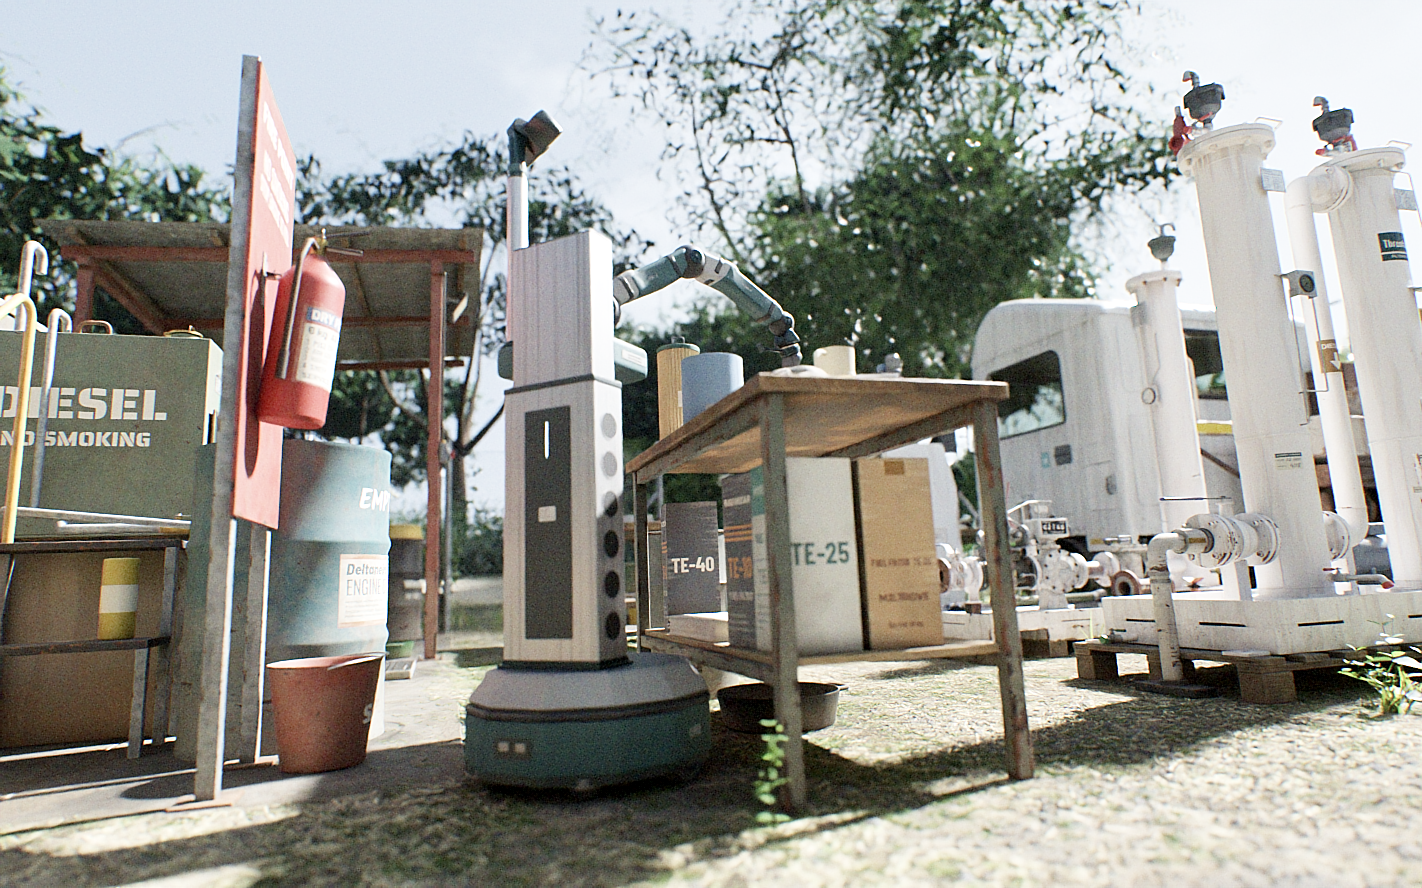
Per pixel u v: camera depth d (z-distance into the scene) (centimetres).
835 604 170.6
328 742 201.5
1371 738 192.9
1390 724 207.6
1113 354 617.4
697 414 217.6
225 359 190.1
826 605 169.9
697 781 179.5
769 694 262.3
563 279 195.8
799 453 255.5
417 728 258.5
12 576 260.0
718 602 259.7
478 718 175.7
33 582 261.4
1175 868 118.3
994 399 184.3
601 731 165.5
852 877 119.7
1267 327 300.0
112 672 263.6
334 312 207.0
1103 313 623.3
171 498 306.8
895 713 254.0
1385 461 322.8
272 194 215.8
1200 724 219.0
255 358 199.7
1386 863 117.1
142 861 139.9
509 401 196.5
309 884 125.7
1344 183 328.7
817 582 170.1
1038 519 451.4
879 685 316.7
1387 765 169.1
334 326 207.0
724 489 204.2
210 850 144.5
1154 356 503.4
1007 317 727.0
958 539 599.7
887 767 185.3
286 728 201.0
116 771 211.9
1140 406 616.3
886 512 177.1
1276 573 290.1
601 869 127.2
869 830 141.0
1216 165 315.5
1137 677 310.5
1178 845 126.9
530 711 168.0
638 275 218.6
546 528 186.0
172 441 310.2
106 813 170.5
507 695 172.7
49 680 258.2
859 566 176.9
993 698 273.5
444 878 126.0
